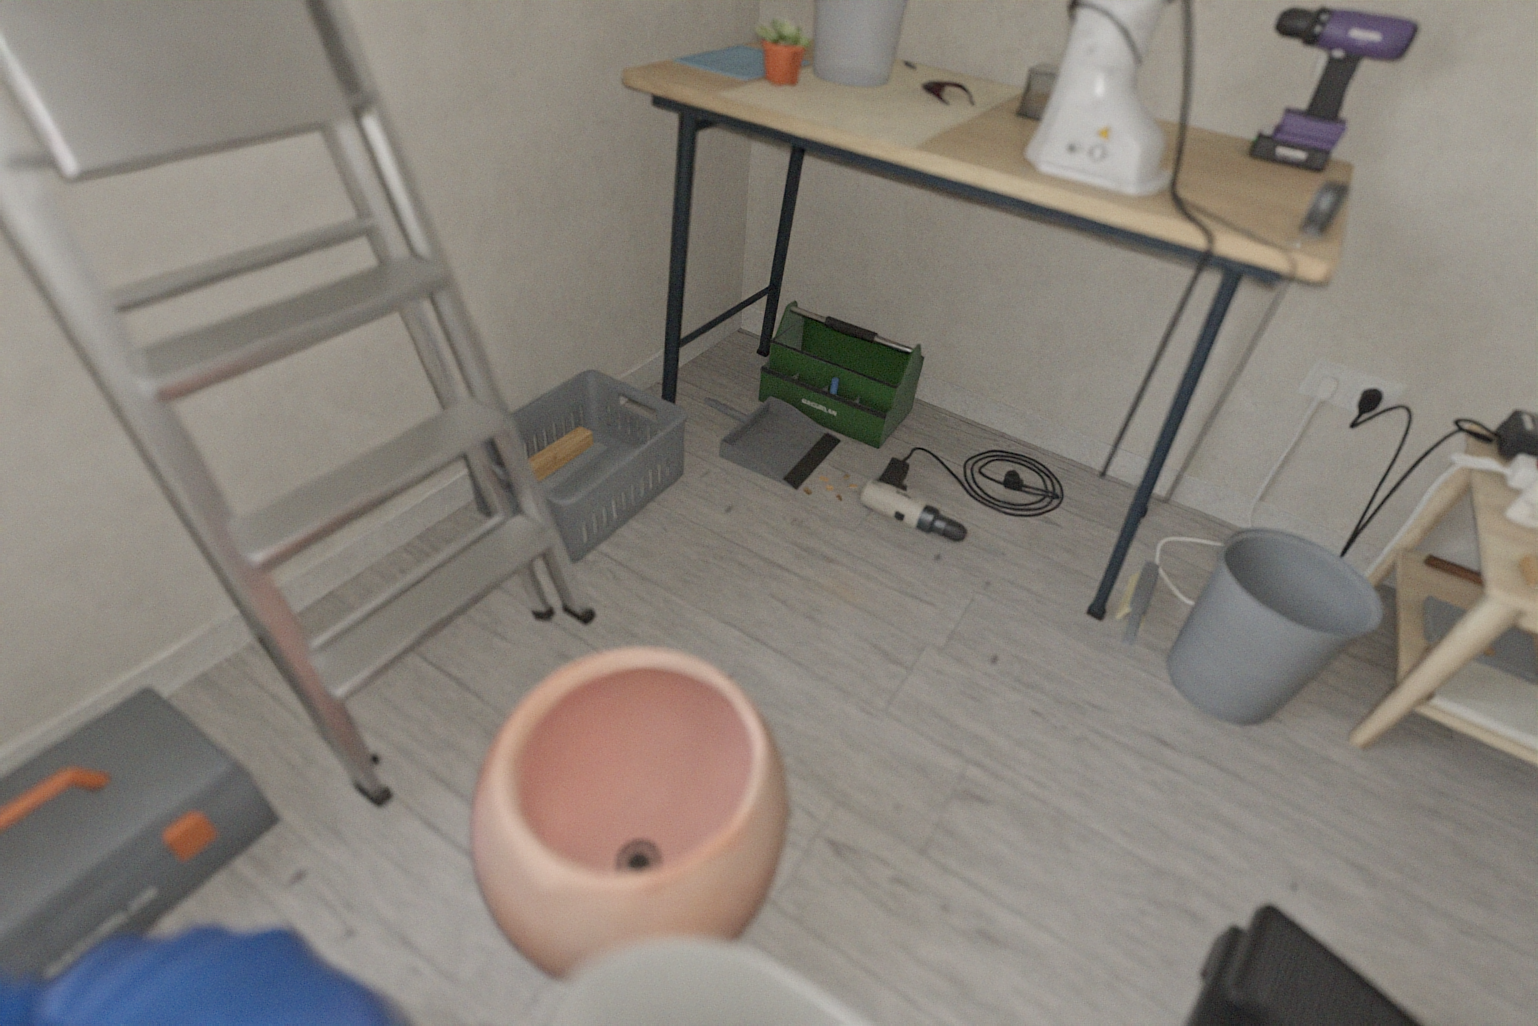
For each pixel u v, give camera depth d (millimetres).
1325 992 953
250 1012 629
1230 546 1380
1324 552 1369
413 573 1182
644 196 1759
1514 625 1478
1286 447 1695
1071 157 1165
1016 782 1285
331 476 1026
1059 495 1883
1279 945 985
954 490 1860
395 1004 836
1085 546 1749
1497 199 1323
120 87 739
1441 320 1450
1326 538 1759
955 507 1812
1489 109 1272
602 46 1479
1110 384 1853
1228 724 1413
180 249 1023
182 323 1062
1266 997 937
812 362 1958
